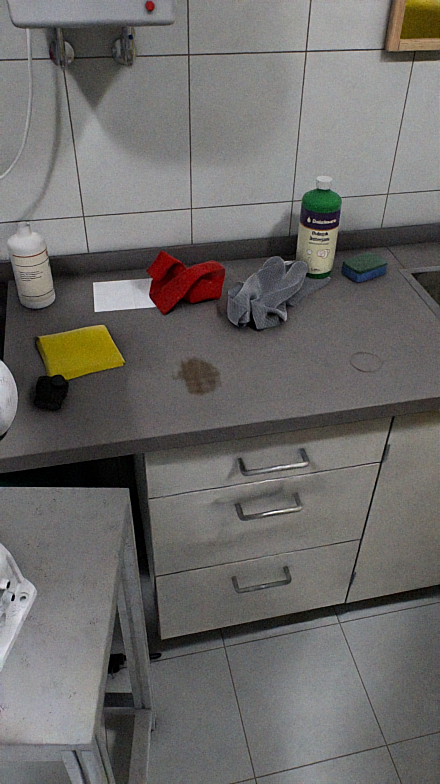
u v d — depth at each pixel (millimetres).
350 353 1340
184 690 1648
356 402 1223
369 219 1650
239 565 1498
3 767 1501
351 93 1430
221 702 1627
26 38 1221
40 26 999
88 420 1165
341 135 1487
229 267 1594
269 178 1515
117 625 1778
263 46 1325
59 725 754
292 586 1613
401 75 1429
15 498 1008
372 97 1446
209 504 1328
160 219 1520
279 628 1785
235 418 1180
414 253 1675
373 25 1348
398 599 1864
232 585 1547
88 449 1122
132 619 1223
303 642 1756
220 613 1618
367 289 1534
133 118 1359
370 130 1496
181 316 1426
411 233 1691
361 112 1463
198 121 1393
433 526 1582
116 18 1012
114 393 1223
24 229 1331
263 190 1532
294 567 1558
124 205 1477
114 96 1322
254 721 1595
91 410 1185
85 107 1323
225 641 1752
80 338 1323
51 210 1446
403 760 1536
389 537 1568
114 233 1516
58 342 1309
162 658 1710
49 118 1321
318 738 1568
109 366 1281
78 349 1311
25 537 953
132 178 1441
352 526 1500
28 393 1216
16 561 921
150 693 1431
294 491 1364
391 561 1644
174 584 1488
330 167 1533
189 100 1361
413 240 1706
